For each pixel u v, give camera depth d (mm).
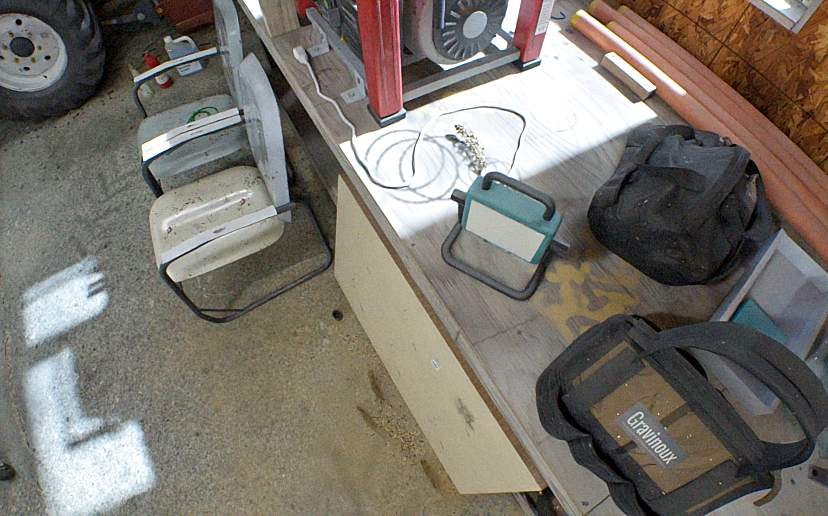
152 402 1516
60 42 1973
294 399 1541
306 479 1406
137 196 1991
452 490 1395
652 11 1039
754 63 859
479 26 759
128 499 1337
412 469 1429
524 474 887
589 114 881
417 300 1059
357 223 1252
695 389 373
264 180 1479
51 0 1748
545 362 629
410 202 766
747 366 281
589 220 709
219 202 1471
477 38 789
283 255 1829
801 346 606
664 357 392
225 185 1510
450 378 1059
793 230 746
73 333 1639
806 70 754
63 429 1443
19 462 1365
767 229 589
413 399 1429
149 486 1366
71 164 2111
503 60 902
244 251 1397
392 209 758
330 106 885
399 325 1257
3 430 1420
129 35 2716
